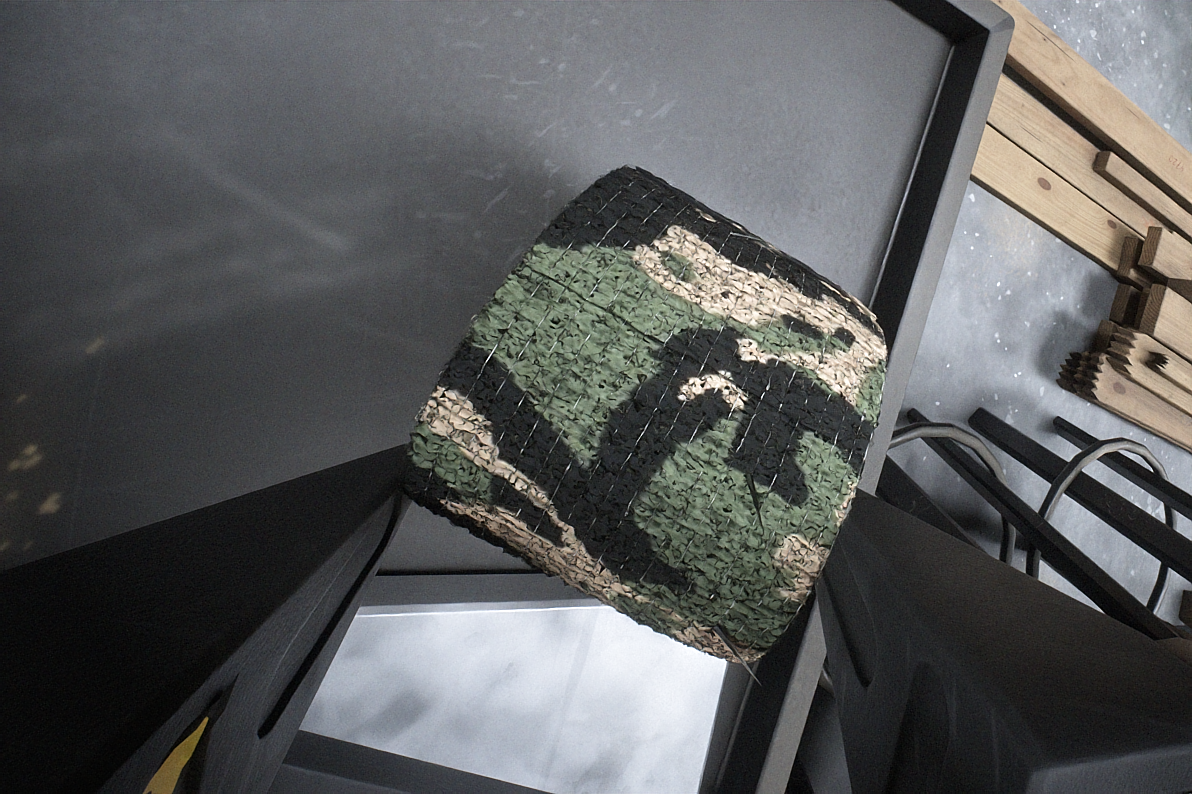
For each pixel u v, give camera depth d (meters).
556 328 0.063
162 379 0.143
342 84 0.158
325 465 0.156
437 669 0.153
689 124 0.200
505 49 0.176
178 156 0.144
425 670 0.152
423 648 0.152
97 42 0.138
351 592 0.060
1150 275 1.356
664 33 0.197
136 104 0.141
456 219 0.170
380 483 0.065
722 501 0.063
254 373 0.150
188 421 0.145
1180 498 1.016
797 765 0.666
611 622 0.172
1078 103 1.253
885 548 0.070
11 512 0.132
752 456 0.064
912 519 0.081
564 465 0.061
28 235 0.133
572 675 0.167
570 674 0.167
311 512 0.056
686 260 0.073
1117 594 0.658
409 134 0.165
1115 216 1.366
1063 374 1.311
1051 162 1.268
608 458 0.061
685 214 0.081
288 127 0.153
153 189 0.142
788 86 0.217
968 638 0.053
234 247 0.149
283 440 0.153
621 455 0.062
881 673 0.061
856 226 0.230
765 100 0.213
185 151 0.145
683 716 0.181
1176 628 1.460
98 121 0.138
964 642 0.053
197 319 0.145
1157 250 1.253
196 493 0.145
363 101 0.160
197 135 0.146
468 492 0.063
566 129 0.183
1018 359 1.272
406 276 0.165
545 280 0.065
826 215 0.224
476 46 0.173
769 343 0.071
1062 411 1.330
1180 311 1.226
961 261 1.204
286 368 0.153
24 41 0.133
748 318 0.072
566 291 0.065
